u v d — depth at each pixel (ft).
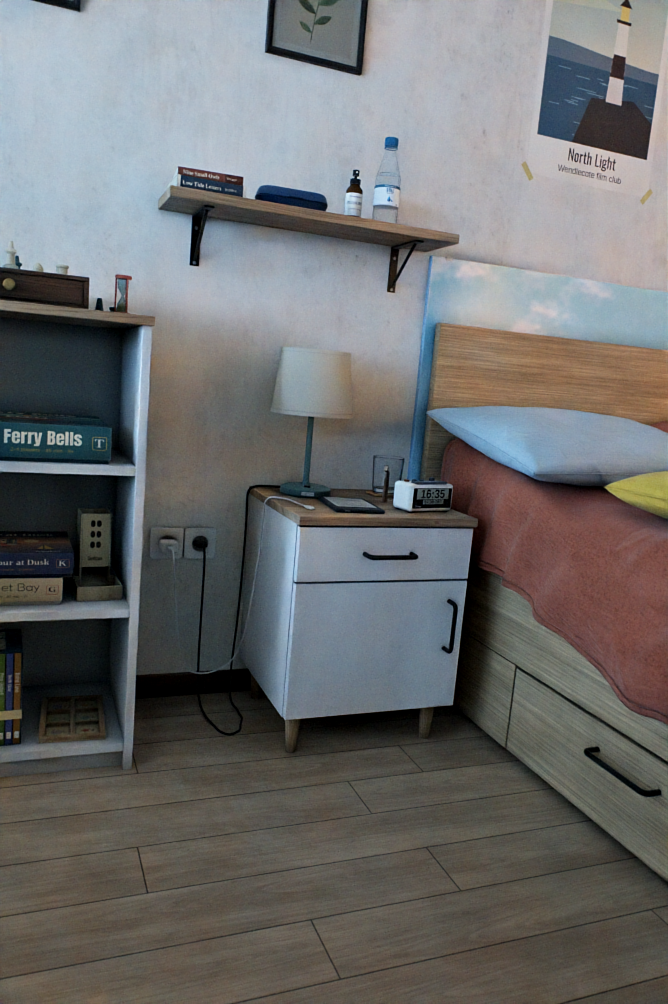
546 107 6.762
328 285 6.343
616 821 4.772
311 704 5.496
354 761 5.621
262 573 5.997
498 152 6.678
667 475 4.795
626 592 4.677
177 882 4.141
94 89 5.466
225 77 5.766
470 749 5.966
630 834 4.661
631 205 7.268
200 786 5.108
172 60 5.614
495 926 4.012
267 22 5.778
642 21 6.950
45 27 5.289
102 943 3.663
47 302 4.585
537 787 5.475
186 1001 3.371
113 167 5.601
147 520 6.153
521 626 5.719
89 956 3.577
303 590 5.313
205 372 6.108
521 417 5.989
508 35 6.517
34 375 5.597
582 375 7.205
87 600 5.146
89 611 4.968
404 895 4.194
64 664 6.052
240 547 6.476
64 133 5.447
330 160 6.163
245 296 6.114
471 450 6.331
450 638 5.698
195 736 5.792
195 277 5.949
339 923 3.935
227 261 6.014
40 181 5.447
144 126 5.626
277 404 5.885
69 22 5.336
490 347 6.797
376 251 6.439
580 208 7.074
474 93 6.501
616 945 3.949
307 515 5.234
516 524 5.613
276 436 6.415
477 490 6.016
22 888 3.991
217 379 6.152
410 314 6.653
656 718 4.355
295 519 5.255
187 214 5.844
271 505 5.771
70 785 4.986
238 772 5.327
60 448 4.780
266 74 5.868
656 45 7.049
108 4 5.402
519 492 5.627
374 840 4.674
